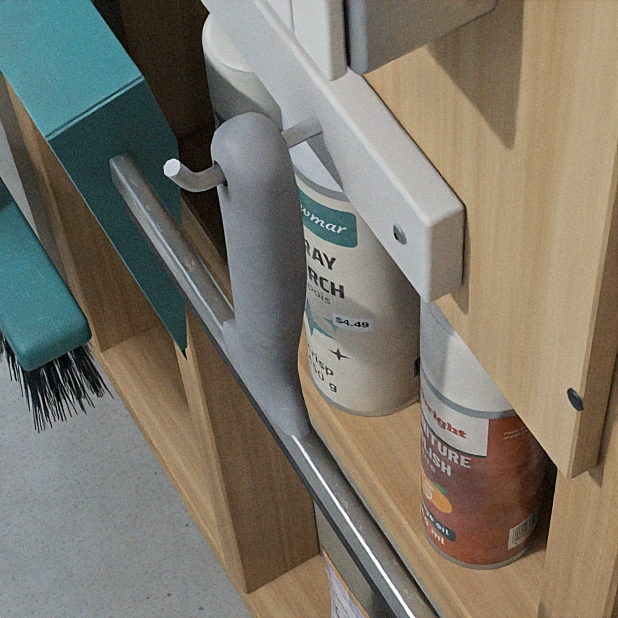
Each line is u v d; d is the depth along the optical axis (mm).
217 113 825
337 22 397
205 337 1144
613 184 414
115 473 1606
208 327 690
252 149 538
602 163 413
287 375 640
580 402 501
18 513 1591
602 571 595
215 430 1245
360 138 526
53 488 1602
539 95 428
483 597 817
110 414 1639
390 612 643
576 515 592
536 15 408
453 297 562
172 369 1616
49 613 1537
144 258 812
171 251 695
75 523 1582
